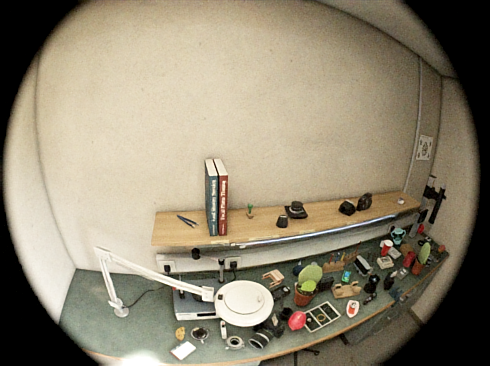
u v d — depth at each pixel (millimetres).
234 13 742
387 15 646
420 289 1156
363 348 1178
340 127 1053
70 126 740
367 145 1138
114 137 822
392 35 877
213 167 835
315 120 1007
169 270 1034
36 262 574
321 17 812
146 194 947
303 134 1019
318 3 778
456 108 1042
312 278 955
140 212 971
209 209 804
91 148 807
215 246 1131
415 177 1397
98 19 590
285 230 915
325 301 985
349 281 1111
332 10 803
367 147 1143
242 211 1052
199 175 975
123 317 776
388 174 1275
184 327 809
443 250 1124
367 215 1033
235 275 1146
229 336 763
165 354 635
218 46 790
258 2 738
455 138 1118
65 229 893
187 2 676
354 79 972
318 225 953
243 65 843
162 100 822
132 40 688
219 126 918
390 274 1001
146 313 843
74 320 624
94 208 903
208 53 793
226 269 1218
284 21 796
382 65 975
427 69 1063
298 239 1258
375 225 1399
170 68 781
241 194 1057
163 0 645
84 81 690
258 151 998
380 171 1242
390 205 1139
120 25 641
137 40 695
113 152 843
